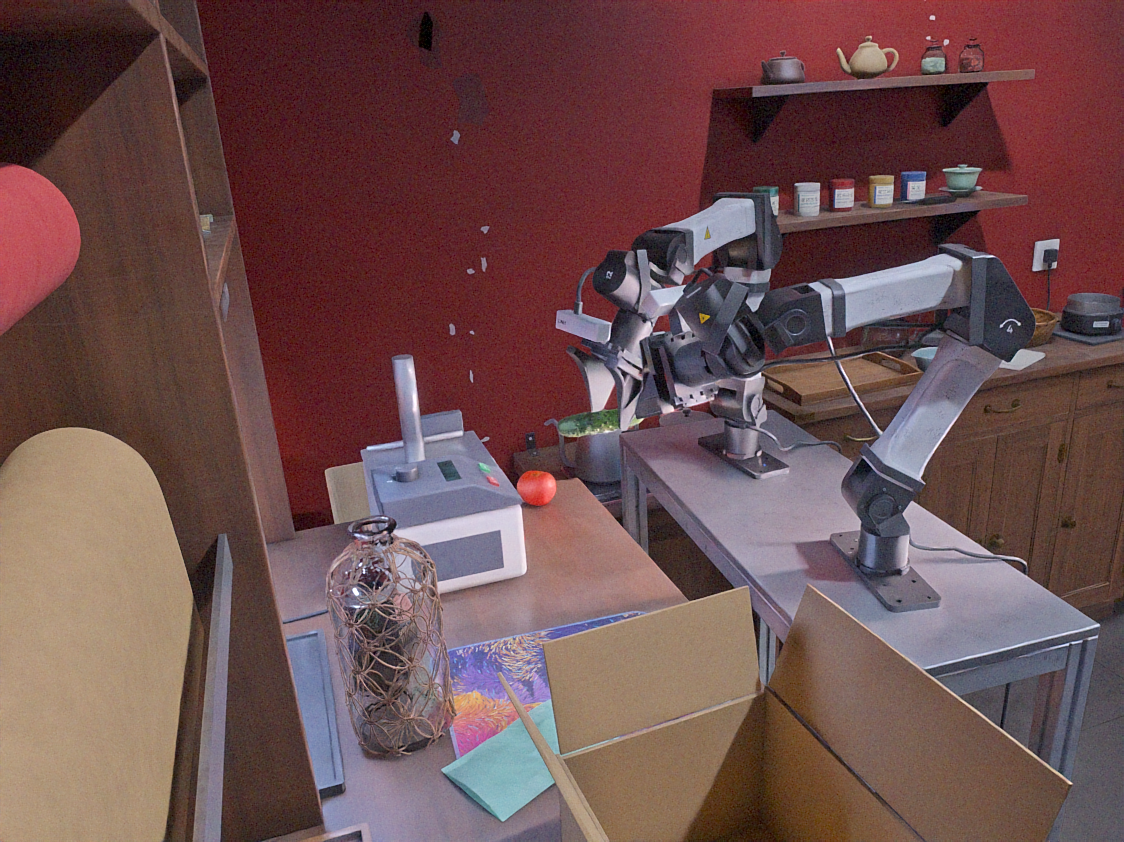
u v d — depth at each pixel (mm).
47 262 480
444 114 1884
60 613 406
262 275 1875
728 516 1362
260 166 1805
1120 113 2435
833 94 2147
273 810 818
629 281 1195
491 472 1268
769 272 1459
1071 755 1095
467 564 1208
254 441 1350
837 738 673
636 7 1936
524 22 1874
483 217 1981
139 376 661
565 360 2154
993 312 1009
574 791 632
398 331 2004
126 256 632
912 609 1086
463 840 812
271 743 795
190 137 1190
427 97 1863
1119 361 2187
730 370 1051
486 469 1256
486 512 1198
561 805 704
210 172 1212
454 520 1185
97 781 364
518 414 2161
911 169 2283
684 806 760
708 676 736
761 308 1071
